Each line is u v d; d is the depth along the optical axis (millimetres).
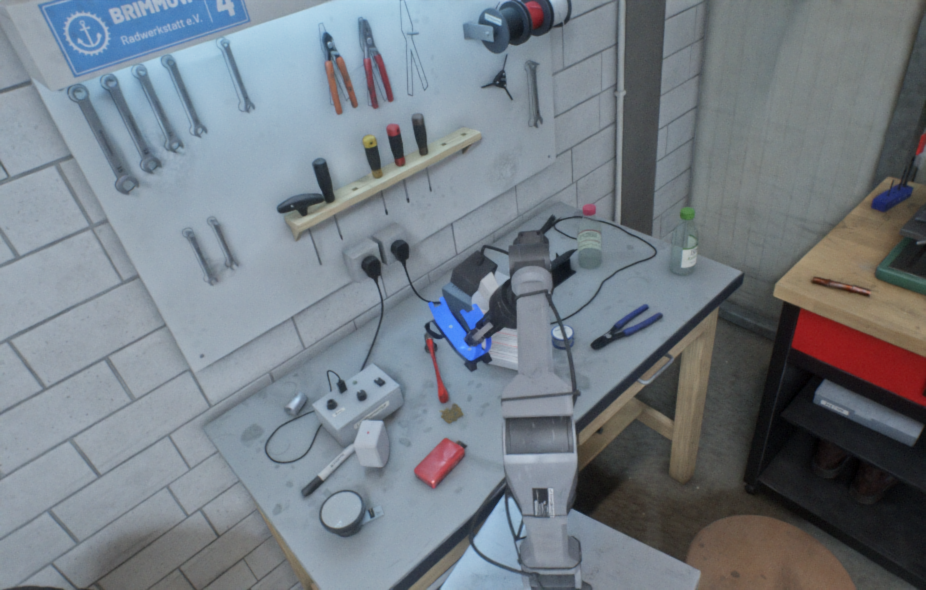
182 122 1109
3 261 1027
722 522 1401
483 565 1035
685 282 1556
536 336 778
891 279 1444
